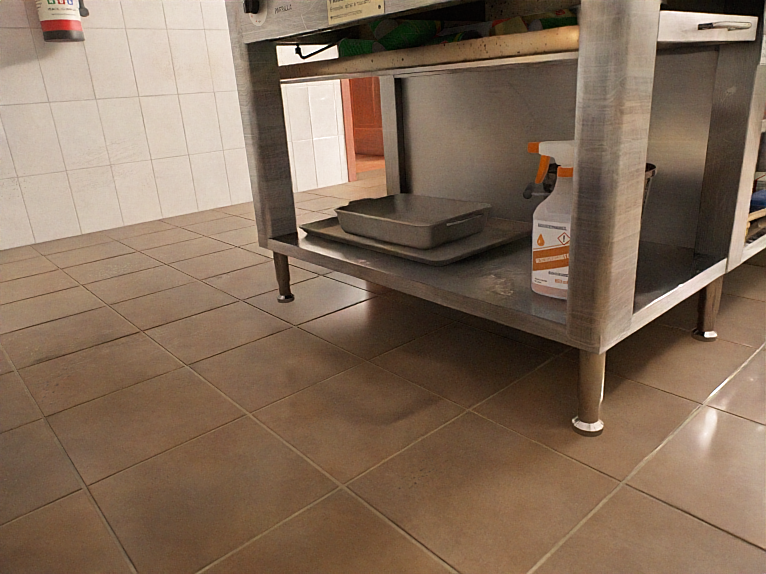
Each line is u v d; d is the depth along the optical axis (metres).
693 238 1.236
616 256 0.834
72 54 2.572
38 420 1.136
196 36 2.915
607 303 0.850
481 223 1.437
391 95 1.777
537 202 1.512
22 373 1.338
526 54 0.954
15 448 1.042
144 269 2.109
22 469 0.980
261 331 1.484
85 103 2.648
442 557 0.738
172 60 2.862
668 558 0.714
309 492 0.876
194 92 2.967
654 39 0.772
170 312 1.661
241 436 1.032
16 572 0.762
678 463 0.883
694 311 1.424
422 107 1.732
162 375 1.281
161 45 2.812
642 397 1.067
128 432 1.069
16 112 2.480
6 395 1.240
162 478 0.931
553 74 1.380
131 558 0.772
